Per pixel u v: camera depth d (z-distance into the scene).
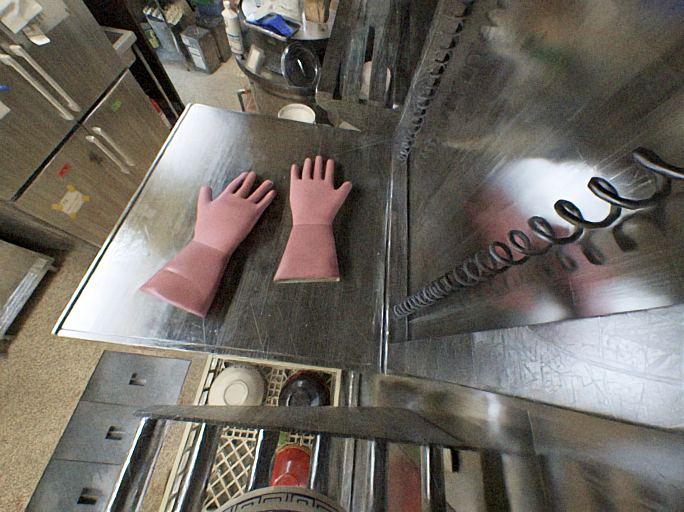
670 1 0.120
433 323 0.331
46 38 1.159
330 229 0.472
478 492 0.203
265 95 2.002
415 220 0.472
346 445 0.740
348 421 0.257
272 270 0.451
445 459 0.249
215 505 0.768
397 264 0.466
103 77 1.455
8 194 1.114
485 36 0.299
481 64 0.299
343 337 0.414
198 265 0.412
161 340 0.386
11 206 1.173
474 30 0.332
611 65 0.144
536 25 0.212
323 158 0.579
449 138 0.365
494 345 0.153
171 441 1.426
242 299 0.423
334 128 0.626
